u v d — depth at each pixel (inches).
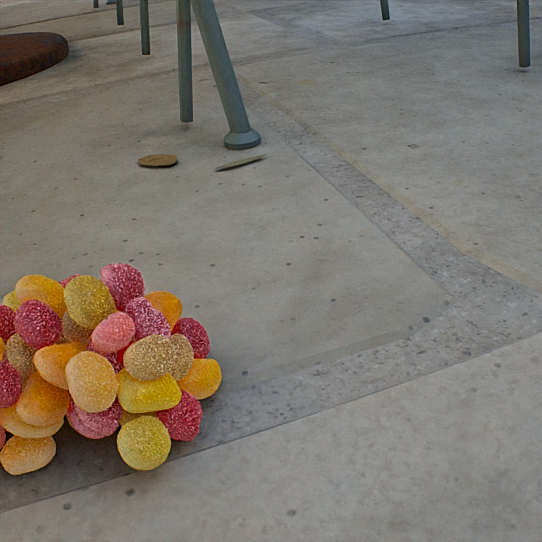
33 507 9.80
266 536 9.06
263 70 33.27
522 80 28.28
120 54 41.02
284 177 20.49
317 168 21.20
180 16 23.13
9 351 10.11
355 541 8.84
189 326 11.71
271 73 32.55
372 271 15.13
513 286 14.25
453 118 24.21
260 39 40.88
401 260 15.45
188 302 14.66
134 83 34.01
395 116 24.89
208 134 24.90
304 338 13.12
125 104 30.00
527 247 15.42
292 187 19.75
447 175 19.55
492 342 12.61
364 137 23.06
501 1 48.76
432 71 30.58
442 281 14.69
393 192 18.95
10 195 21.38
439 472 9.77
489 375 11.59
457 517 9.01
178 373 10.76
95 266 16.50
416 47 35.48
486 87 27.61
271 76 32.00
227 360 12.72
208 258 16.35
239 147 22.96
